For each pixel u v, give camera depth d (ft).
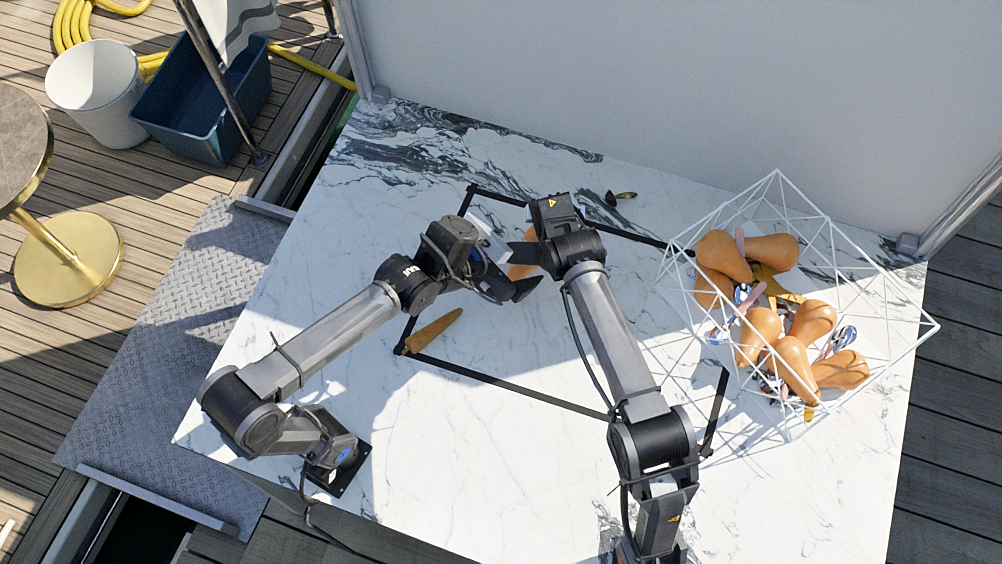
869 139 4.070
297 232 4.827
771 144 4.370
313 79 8.530
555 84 4.581
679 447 2.829
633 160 4.954
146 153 8.157
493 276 3.811
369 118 5.202
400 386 4.368
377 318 3.267
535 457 4.172
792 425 4.191
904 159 4.104
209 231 7.689
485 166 5.007
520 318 4.532
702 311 4.499
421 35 4.623
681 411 2.869
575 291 3.225
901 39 3.471
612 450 2.920
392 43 4.785
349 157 5.066
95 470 6.502
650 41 4.020
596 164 4.991
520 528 4.012
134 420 6.851
